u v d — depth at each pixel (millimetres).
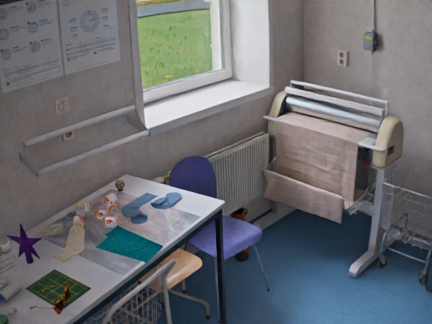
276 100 3730
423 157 3476
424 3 3056
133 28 2724
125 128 2906
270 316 3074
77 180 2760
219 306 2918
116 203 2664
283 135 3634
